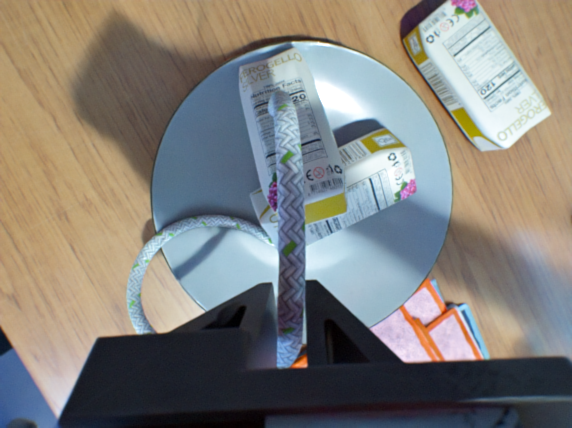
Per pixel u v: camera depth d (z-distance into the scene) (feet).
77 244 0.935
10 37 0.884
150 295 0.959
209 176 0.910
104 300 0.952
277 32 0.925
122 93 0.912
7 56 0.887
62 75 0.899
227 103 0.881
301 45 0.848
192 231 0.903
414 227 0.939
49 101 0.902
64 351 0.956
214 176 0.914
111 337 0.257
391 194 0.817
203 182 0.908
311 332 0.344
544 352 1.051
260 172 0.687
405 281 0.929
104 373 0.237
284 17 0.924
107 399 0.223
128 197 0.934
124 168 0.927
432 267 0.916
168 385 0.226
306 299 0.377
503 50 0.834
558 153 1.004
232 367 0.231
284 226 0.362
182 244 0.890
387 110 0.907
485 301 1.026
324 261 0.957
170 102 0.922
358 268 0.958
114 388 0.228
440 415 0.206
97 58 0.901
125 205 0.935
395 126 0.916
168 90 0.919
